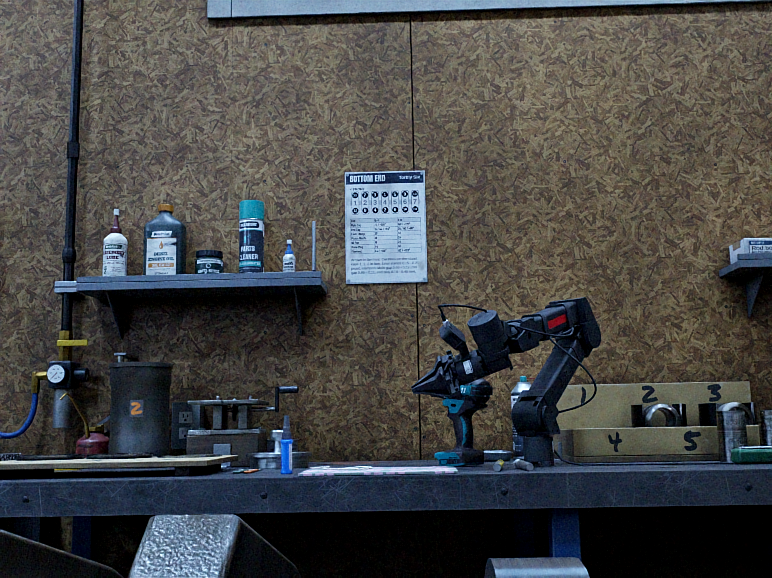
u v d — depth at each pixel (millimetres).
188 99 2482
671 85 2449
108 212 2437
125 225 2430
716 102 2438
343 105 2466
